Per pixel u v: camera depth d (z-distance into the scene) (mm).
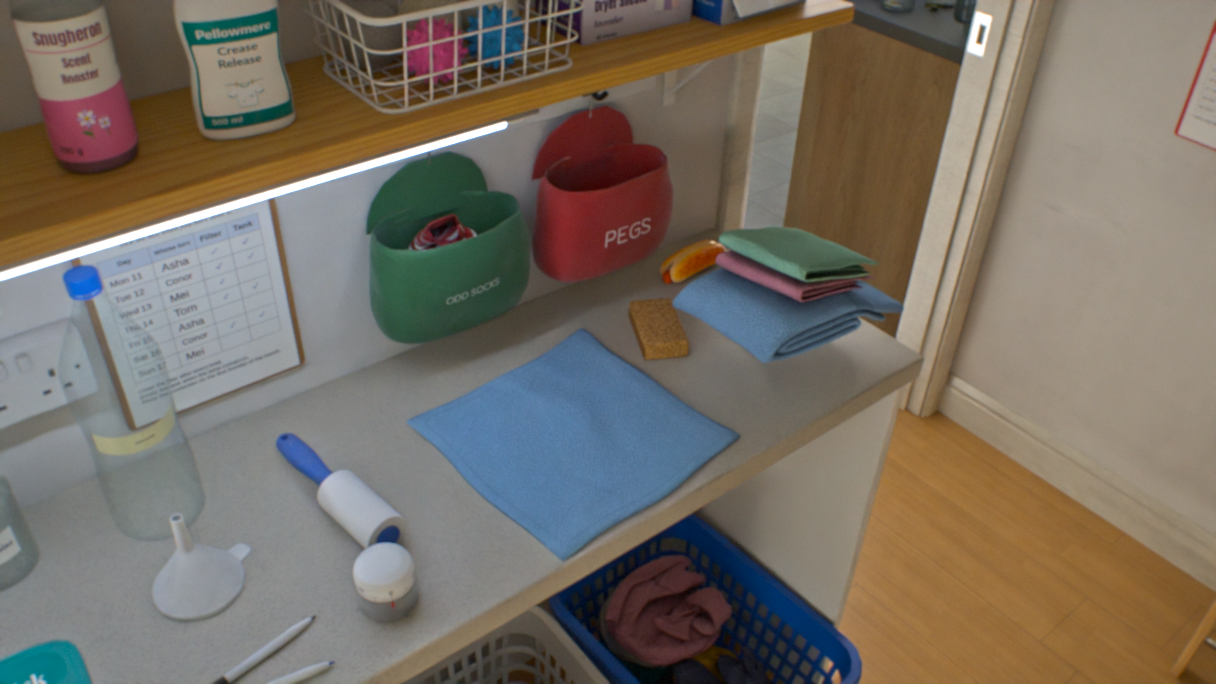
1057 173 2175
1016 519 2373
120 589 1042
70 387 1064
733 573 1928
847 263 1296
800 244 1332
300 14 1059
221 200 879
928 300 2480
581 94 1074
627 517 1150
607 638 1819
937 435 2609
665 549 2147
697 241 1651
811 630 1804
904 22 2488
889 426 1506
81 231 805
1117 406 2262
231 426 1254
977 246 2350
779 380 1363
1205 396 2082
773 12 1255
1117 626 2122
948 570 2240
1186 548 2228
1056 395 2386
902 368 1394
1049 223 2235
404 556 1017
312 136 930
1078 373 2315
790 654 1944
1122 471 2312
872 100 2620
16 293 1011
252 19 866
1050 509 2402
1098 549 2301
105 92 828
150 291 1096
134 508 1136
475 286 1251
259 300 1193
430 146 998
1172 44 1879
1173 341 2097
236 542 1101
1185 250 2006
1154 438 2214
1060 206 2198
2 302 1006
